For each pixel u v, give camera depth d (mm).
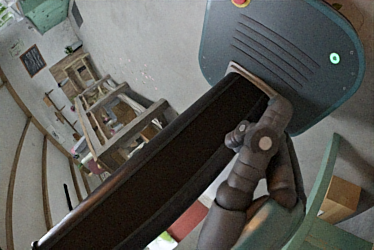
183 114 312
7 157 1413
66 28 3076
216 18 325
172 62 1032
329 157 403
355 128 364
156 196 228
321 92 247
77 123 4377
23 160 1889
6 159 1359
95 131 1623
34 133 2989
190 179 245
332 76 208
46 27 2306
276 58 286
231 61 380
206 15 339
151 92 1718
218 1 287
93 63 3699
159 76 1315
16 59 2268
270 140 72
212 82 503
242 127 120
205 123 298
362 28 187
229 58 386
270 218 60
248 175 73
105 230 189
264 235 58
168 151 267
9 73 2217
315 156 608
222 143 281
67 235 167
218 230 68
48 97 3317
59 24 2867
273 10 220
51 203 1947
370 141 314
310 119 306
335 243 200
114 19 1194
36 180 1961
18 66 2390
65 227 175
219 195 78
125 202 218
